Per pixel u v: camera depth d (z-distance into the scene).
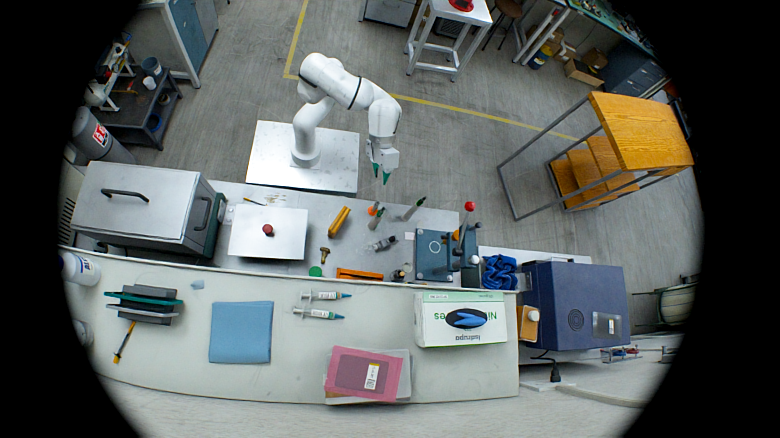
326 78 0.707
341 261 1.008
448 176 2.247
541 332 0.931
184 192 0.707
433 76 2.536
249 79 2.112
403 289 0.693
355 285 0.671
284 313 0.618
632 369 0.893
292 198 1.036
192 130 1.894
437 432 0.464
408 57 2.541
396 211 1.113
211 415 0.449
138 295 0.550
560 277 0.924
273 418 0.479
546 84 2.900
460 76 2.616
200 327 0.571
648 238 2.608
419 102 2.405
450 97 2.503
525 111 2.680
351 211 1.072
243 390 0.554
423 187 2.166
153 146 1.798
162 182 0.701
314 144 1.117
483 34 2.051
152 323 0.544
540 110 2.740
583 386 0.741
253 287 0.620
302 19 2.413
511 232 2.225
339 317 0.632
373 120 0.732
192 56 1.835
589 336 0.885
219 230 0.946
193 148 1.859
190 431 0.371
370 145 0.820
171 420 0.392
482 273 1.051
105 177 0.667
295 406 0.556
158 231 0.665
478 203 2.235
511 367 0.694
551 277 0.922
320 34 2.401
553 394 0.684
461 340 0.622
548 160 2.476
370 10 2.427
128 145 1.758
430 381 0.643
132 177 0.685
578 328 0.883
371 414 0.544
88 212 0.631
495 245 2.158
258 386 0.563
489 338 0.637
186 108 1.930
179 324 0.562
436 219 1.142
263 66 2.175
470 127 2.450
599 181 1.518
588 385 0.747
